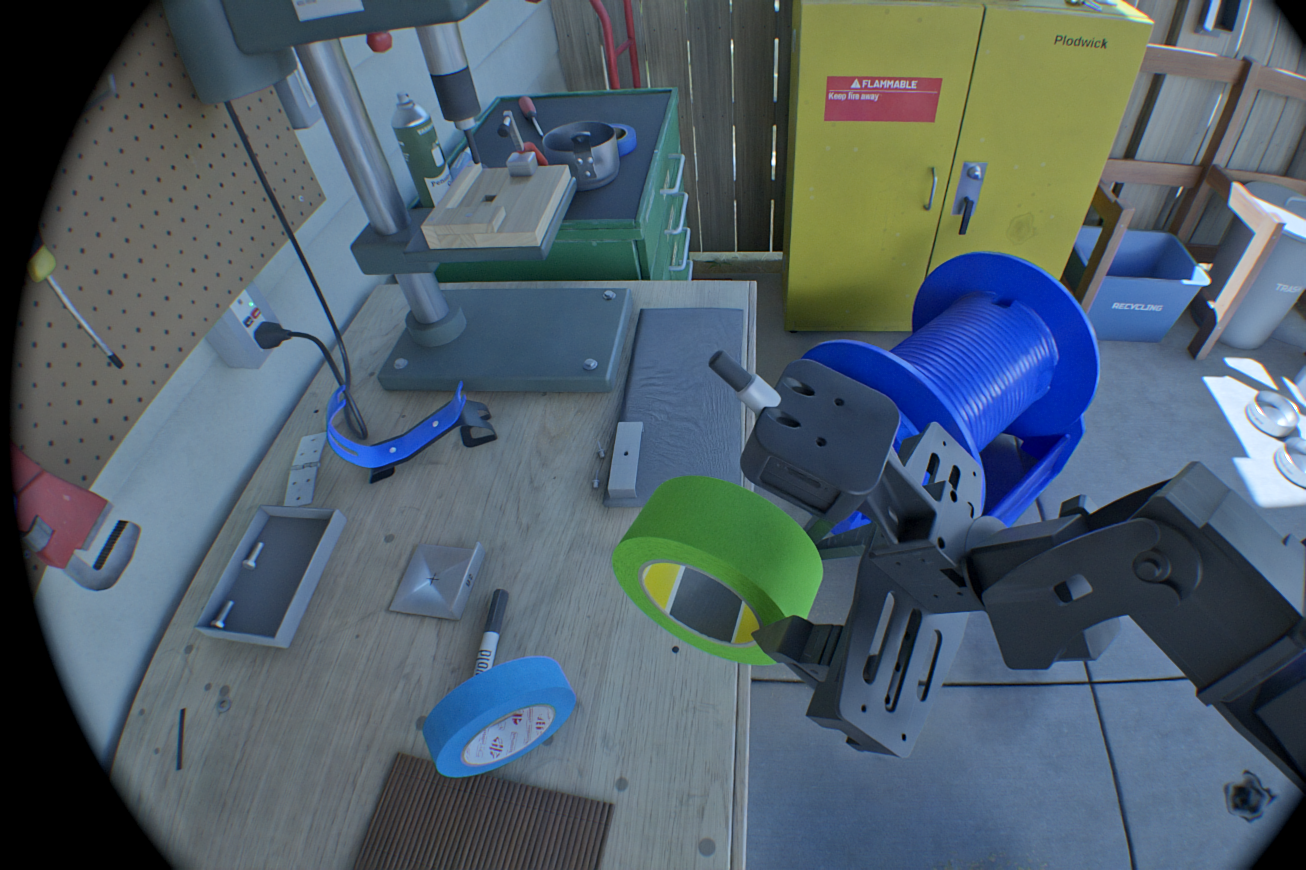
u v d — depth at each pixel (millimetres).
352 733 528
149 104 524
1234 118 1777
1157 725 1276
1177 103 1896
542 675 467
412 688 556
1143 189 2153
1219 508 163
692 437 743
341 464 746
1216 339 1981
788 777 1272
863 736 224
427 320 828
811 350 1472
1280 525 1590
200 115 598
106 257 500
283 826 470
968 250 1866
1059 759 1252
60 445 457
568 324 862
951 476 300
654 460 720
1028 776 1236
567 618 600
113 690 540
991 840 1159
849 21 1407
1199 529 157
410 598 617
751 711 1370
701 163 2274
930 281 1748
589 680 558
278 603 614
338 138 630
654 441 740
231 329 678
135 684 572
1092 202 1841
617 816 480
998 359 1455
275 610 608
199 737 519
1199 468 185
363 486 721
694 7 1866
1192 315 2204
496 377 798
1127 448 1813
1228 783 1165
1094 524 224
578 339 839
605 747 518
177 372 652
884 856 1157
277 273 812
